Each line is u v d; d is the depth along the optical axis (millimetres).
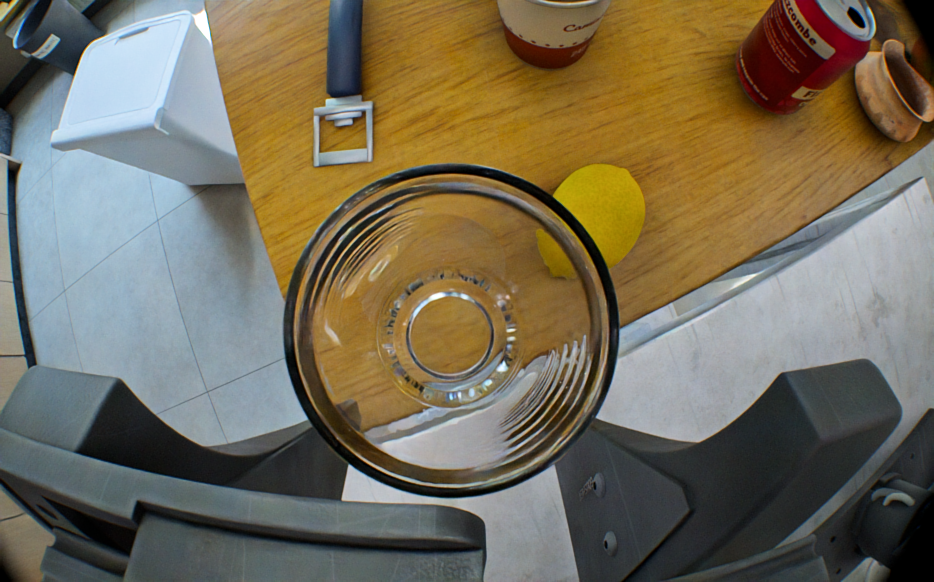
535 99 299
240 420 1289
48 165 1511
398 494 265
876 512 193
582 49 275
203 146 981
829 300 242
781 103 251
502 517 257
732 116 282
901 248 235
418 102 308
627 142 289
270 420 1278
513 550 254
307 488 103
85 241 1431
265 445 91
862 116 266
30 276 1471
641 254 282
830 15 161
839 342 239
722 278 670
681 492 63
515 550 254
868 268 239
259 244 1329
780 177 274
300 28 326
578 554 113
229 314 1321
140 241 1390
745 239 274
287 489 91
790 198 272
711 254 276
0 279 1290
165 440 51
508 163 297
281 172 315
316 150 309
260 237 1330
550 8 215
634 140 289
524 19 238
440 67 309
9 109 1630
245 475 72
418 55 312
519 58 300
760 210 274
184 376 1324
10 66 1441
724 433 54
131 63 813
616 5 299
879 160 262
